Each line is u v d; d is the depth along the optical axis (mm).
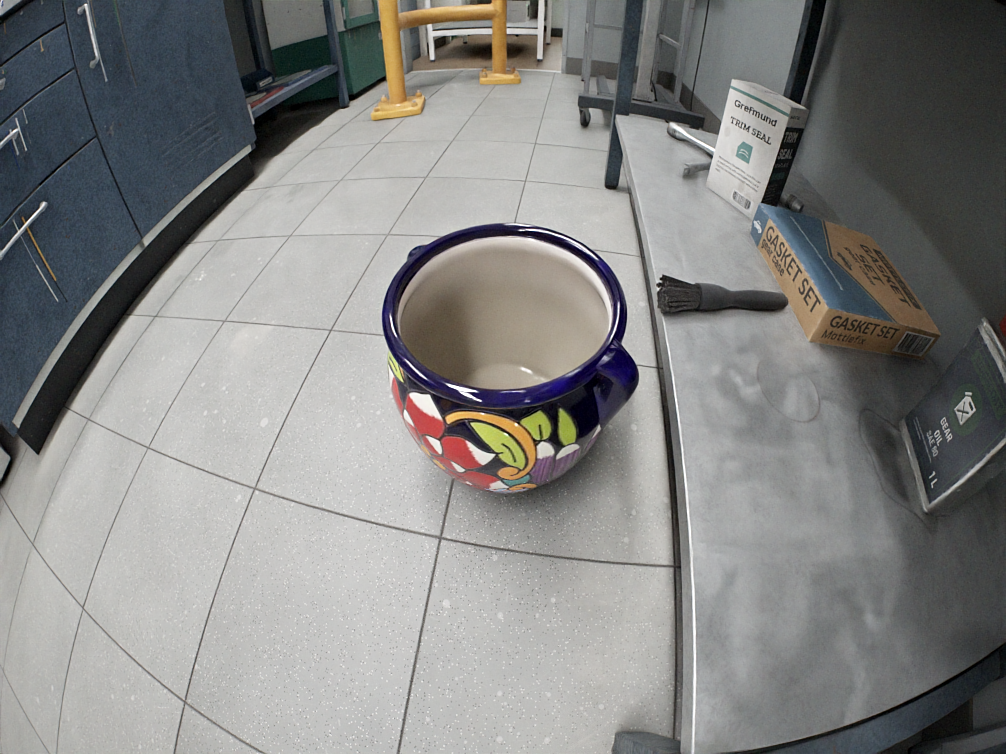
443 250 435
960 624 169
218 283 774
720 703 186
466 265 485
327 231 878
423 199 956
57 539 365
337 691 339
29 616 258
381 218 903
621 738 287
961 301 321
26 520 362
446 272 473
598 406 355
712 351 365
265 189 1084
